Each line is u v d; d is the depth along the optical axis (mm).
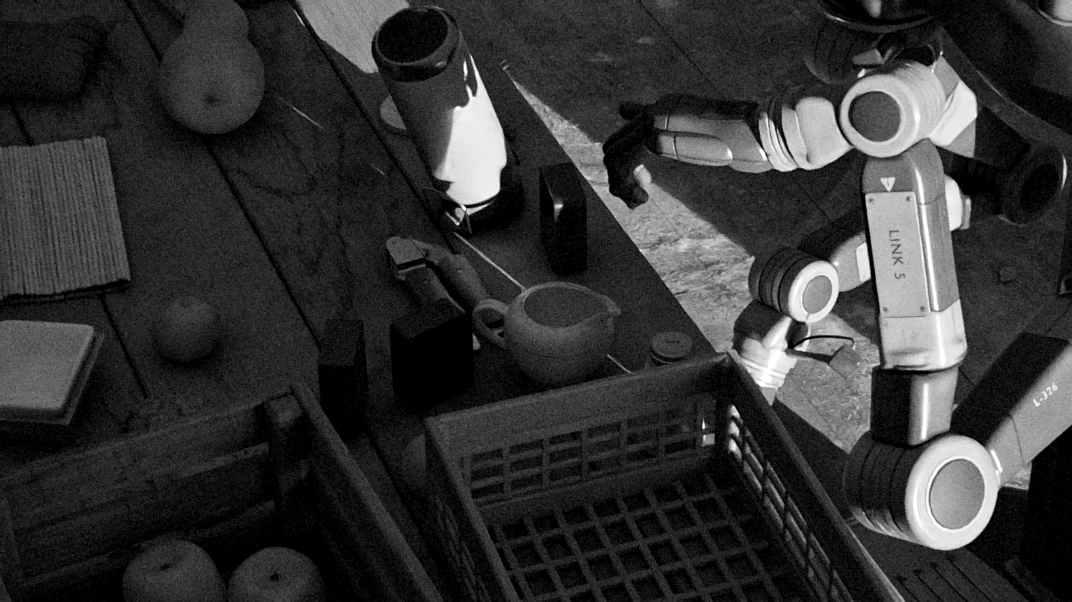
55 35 2600
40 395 2168
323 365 2097
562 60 4055
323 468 1919
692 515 2049
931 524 1940
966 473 1948
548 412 1994
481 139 2289
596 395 1999
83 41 2600
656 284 2308
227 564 2010
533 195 2424
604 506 2072
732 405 2042
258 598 1890
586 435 2024
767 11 4159
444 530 1990
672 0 4194
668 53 4064
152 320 2282
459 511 1906
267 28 2675
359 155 2483
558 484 2048
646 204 3736
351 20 2685
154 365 2231
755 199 3740
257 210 2413
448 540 1993
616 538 2042
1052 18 2160
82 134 2523
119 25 2686
